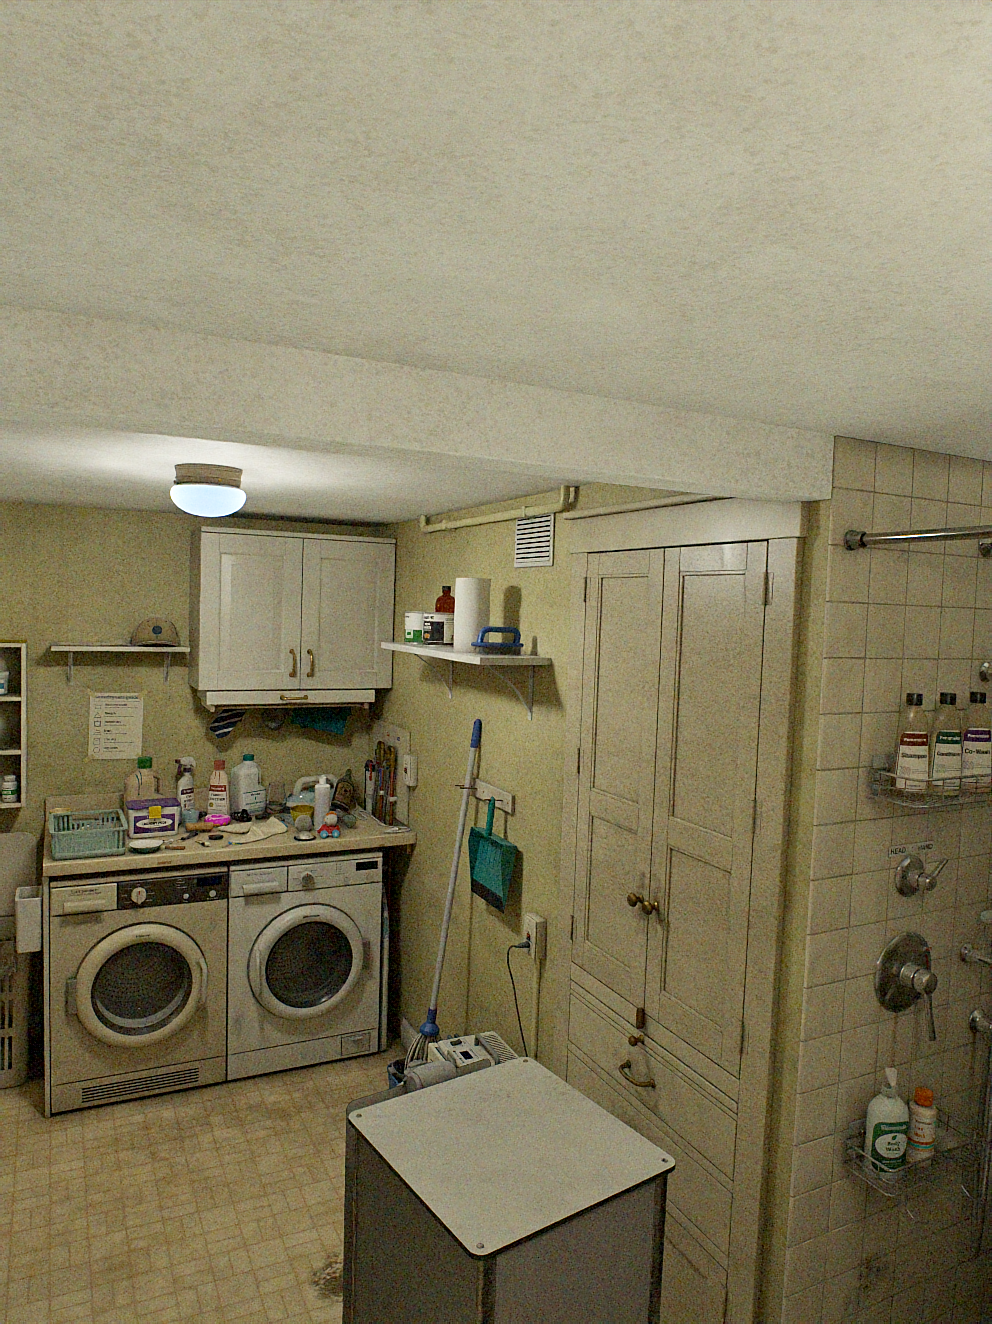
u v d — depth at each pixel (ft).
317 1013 11.296
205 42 1.787
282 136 2.154
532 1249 4.563
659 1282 5.125
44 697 11.644
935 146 2.086
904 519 5.791
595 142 2.138
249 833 11.340
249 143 2.192
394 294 3.257
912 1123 5.885
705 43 1.741
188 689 12.449
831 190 2.332
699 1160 6.495
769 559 5.905
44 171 2.360
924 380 4.153
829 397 4.552
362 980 11.702
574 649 8.130
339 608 12.267
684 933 6.720
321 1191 9.043
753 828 6.007
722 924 6.337
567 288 3.137
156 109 2.044
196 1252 8.100
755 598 6.023
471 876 9.788
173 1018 10.538
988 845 6.401
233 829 11.474
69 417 3.730
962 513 6.042
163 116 2.074
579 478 5.032
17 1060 10.695
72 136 2.173
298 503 10.446
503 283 3.109
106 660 11.952
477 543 10.171
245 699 11.763
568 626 8.355
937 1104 6.347
